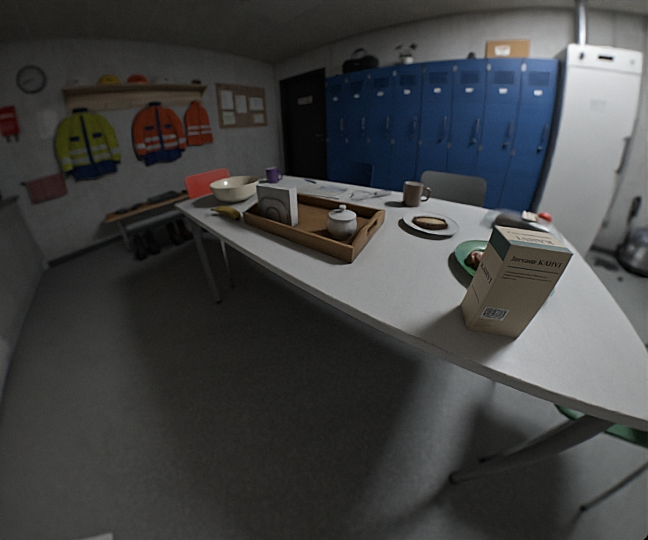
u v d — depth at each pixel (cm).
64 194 152.9
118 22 128.8
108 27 130.4
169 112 217.2
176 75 219.5
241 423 59.8
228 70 272.2
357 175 152.9
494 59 114.3
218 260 172.1
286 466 45.8
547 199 112.2
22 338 73.3
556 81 87.5
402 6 149.5
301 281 40.8
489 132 138.9
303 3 152.2
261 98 330.6
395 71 175.4
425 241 51.0
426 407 58.3
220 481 40.1
